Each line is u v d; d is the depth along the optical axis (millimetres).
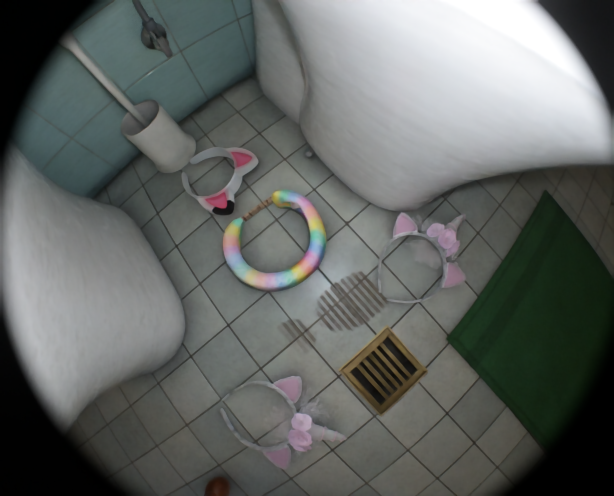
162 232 435
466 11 61
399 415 333
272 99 500
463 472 291
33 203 157
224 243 366
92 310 190
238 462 317
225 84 518
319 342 372
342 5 102
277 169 461
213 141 488
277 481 306
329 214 431
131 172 479
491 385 328
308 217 372
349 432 329
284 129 488
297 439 290
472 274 390
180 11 312
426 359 356
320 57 185
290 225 428
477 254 400
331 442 325
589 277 364
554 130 86
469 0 56
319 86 246
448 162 202
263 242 421
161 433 329
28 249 126
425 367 352
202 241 426
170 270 413
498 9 52
